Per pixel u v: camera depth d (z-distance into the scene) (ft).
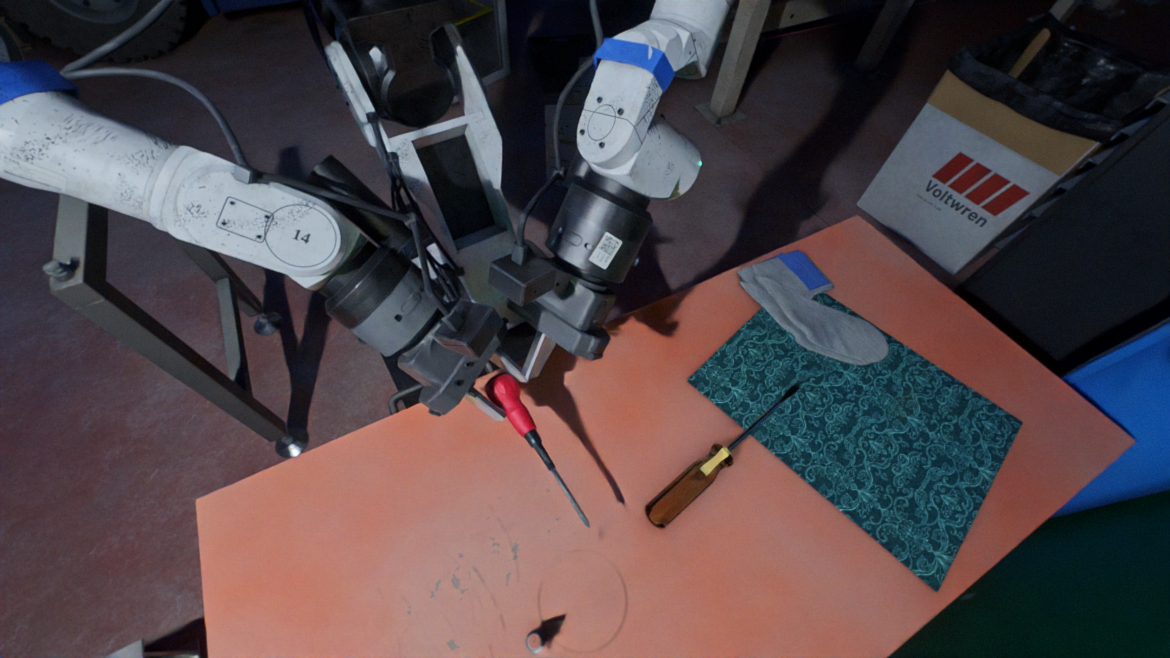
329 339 4.423
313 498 1.751
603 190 1.347
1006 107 4.212
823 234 2.686
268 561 1.627
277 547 1.653
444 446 1.885
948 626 2.680
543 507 1.767
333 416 3.989
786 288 2.340
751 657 1.526
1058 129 3.941
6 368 4.118
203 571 1.602
